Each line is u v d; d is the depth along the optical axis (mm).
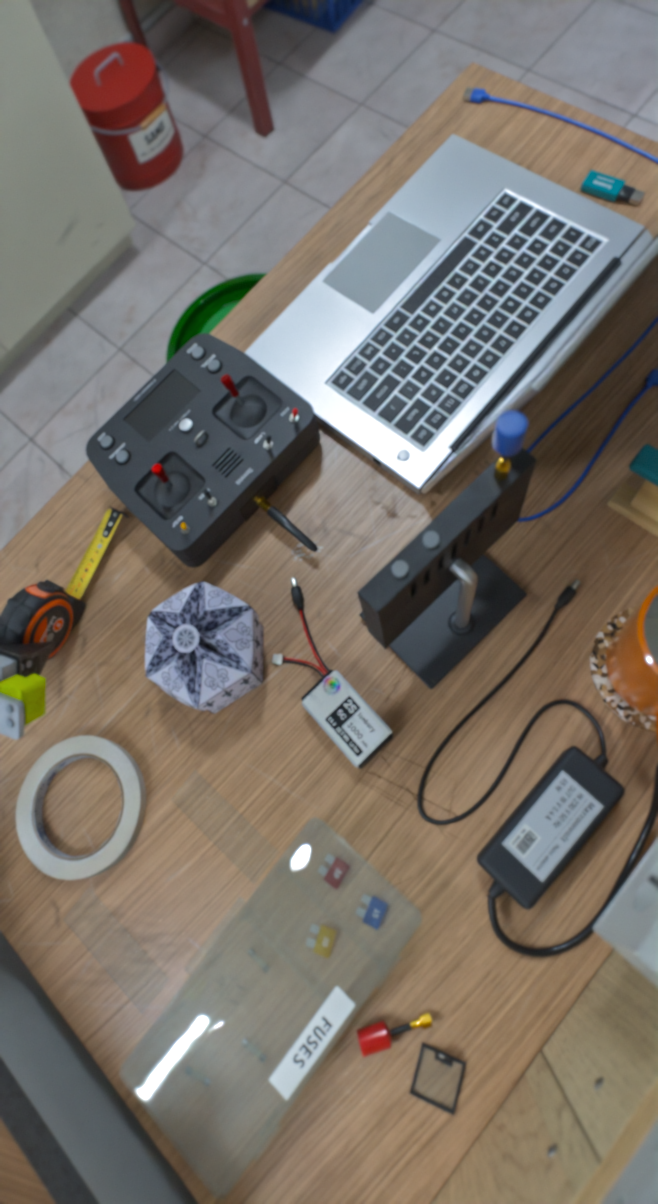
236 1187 453
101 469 595
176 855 528
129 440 600
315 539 594
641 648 426
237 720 554
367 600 400
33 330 1690
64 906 530
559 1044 430
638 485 560
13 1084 453
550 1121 368
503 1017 458
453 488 587
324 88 1826
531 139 696
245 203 1741
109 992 504
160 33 1951
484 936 475
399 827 507
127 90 1617
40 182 1421
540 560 554
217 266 1689
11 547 644
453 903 485
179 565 608
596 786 467
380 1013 471
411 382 611
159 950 508
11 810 562
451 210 666
